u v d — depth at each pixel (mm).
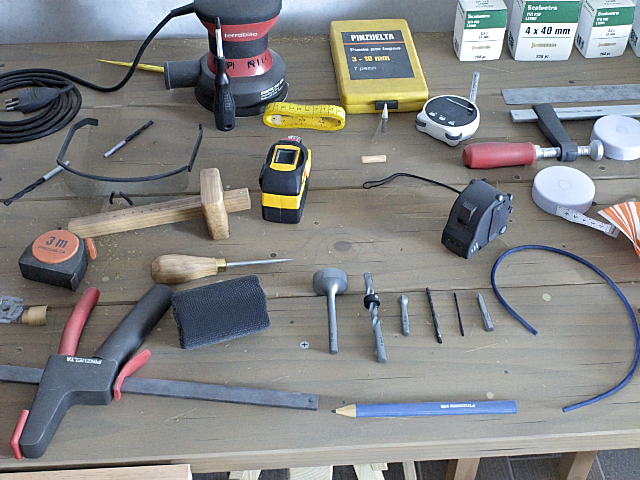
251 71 1109
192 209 953
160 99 1156
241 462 779
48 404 773
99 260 939
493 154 1040
